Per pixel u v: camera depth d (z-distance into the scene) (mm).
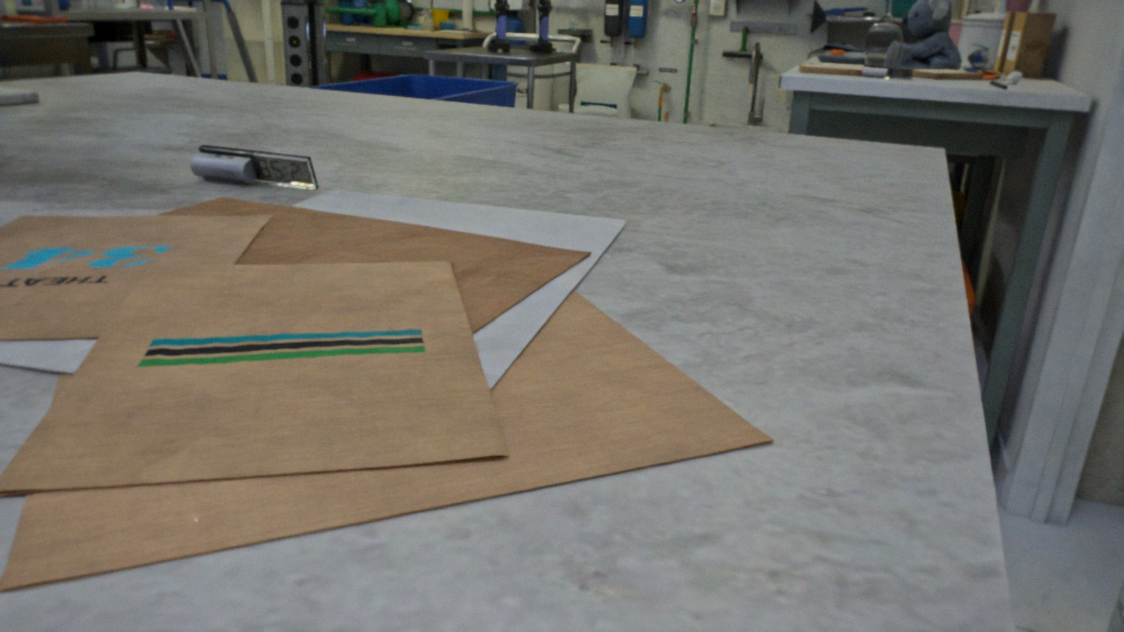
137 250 496
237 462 285
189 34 4535
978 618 231
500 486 281
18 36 2856
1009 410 2001
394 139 932
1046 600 1598
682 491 285
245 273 461
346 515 261
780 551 256
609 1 5343
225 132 925
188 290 430
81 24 3071
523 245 543
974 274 2929
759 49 5187
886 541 263
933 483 297
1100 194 1618
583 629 220
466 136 973
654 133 1061
